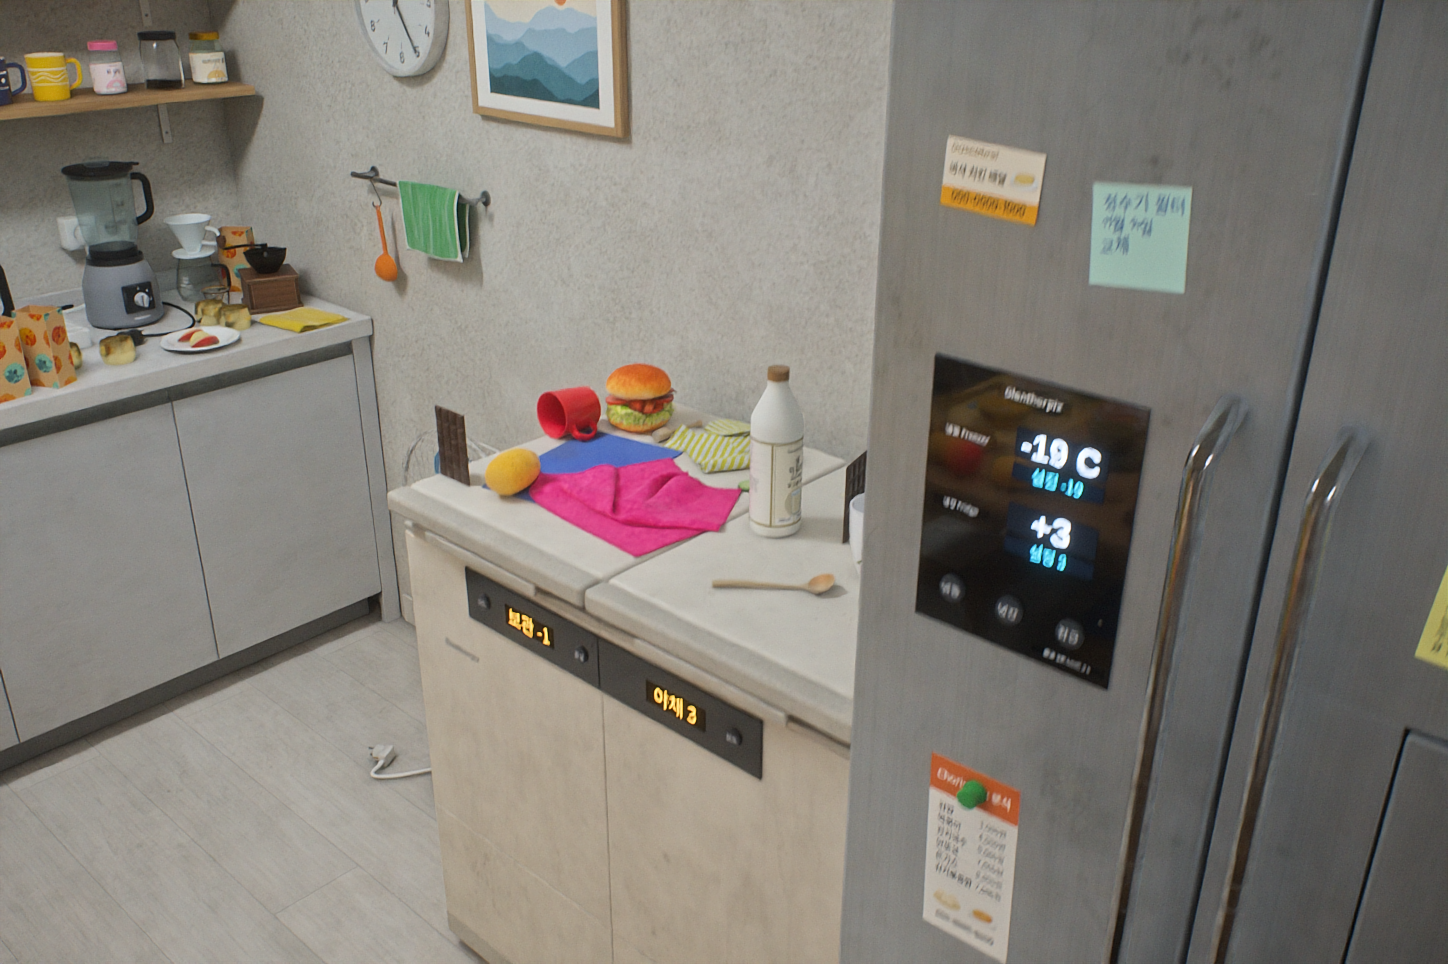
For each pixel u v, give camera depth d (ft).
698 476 6.710
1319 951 3.396
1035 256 3.340
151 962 7.712
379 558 11.111
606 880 6.384
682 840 5.826
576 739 6.175
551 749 6.359
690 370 7.959
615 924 6.454
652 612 5.412
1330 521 2.853
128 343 9.157
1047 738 3.799
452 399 9.873
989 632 3.817
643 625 5.367
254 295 10.258
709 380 7.871
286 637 10.929
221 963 7.708
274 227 10.928
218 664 10.504
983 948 4.249
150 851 8.615
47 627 9.072
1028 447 3.524
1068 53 3.112
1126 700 3.568
